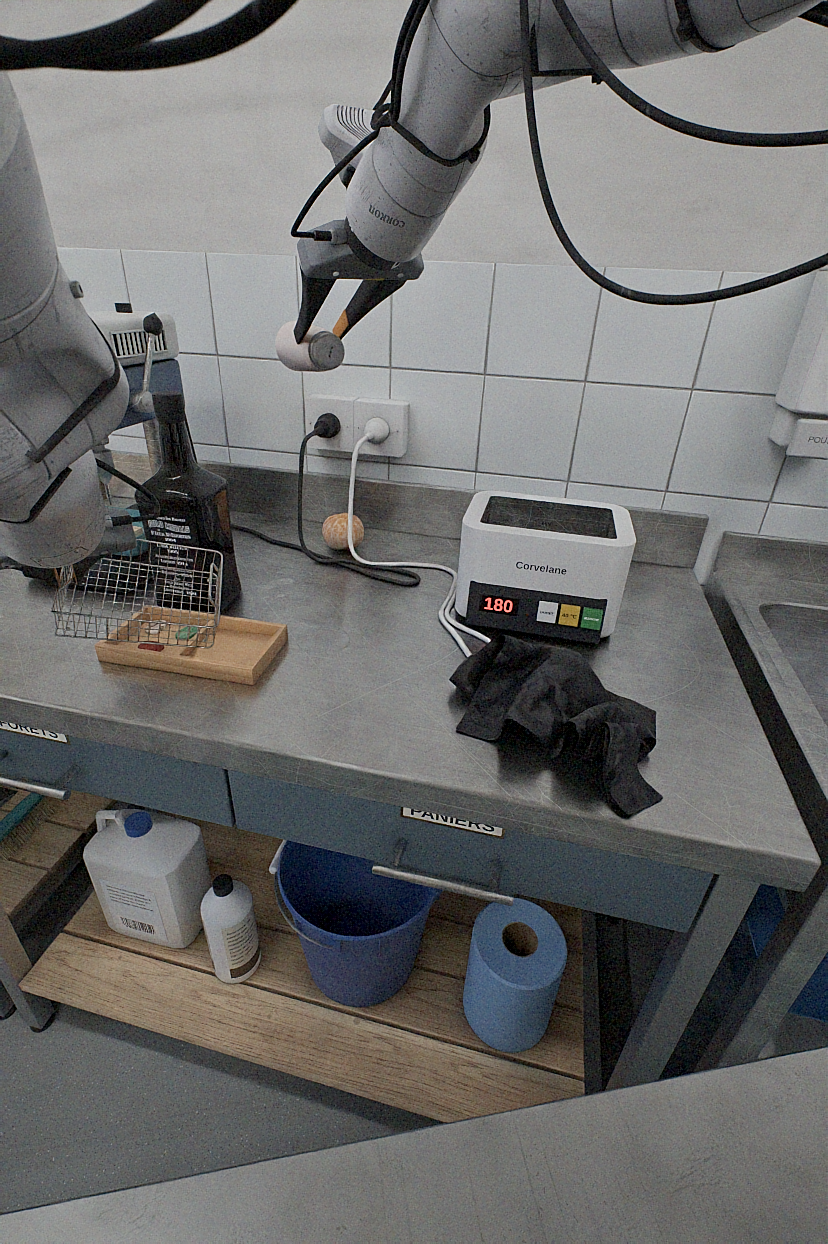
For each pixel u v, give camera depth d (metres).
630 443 0.904
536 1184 0.360
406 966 1.018
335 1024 1.008
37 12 0.819
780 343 0.799
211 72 0.805
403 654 0.702
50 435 0.260
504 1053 0.980
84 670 0.648
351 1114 1.037
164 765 0.645
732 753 0.571
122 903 1.068
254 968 1.072
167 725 0.574
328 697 0.623
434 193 0.417
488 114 0.385
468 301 0.863
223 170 0.859
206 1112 1.031
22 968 1.050
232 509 1.108
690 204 0.754
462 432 0.956
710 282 0.785
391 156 0.405
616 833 0.498
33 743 0.682
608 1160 0.371
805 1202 0.358
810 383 0.737
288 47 0.773
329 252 0.498
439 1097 0.923
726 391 0.843
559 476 0.953
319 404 0.949
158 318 0.781
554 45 0.327
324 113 0.446
